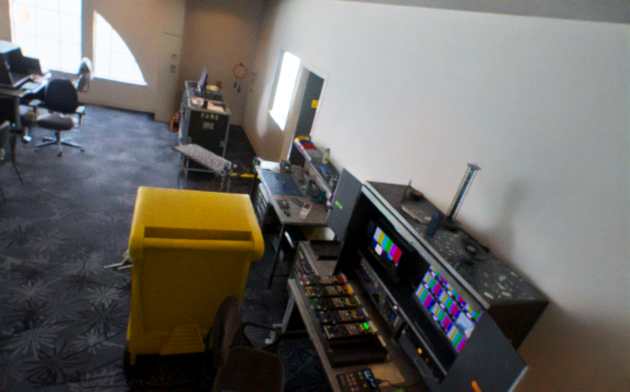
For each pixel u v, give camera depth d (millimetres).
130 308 3017
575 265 1765
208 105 5635
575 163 1802
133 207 4665
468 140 2439
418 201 2627
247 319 3473
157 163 5976
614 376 1586
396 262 2642
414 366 2480
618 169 1632
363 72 3795
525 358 1956
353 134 3885
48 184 4642
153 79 7925
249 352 2533
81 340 2844
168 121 7908
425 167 2810
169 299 2537
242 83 8573
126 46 7559
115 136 6524
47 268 3404
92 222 4182
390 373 2374
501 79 2236
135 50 7560
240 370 2390
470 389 1673
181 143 6630
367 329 2552
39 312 2970
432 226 2131
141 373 2729
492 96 2288
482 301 1701
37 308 2999
